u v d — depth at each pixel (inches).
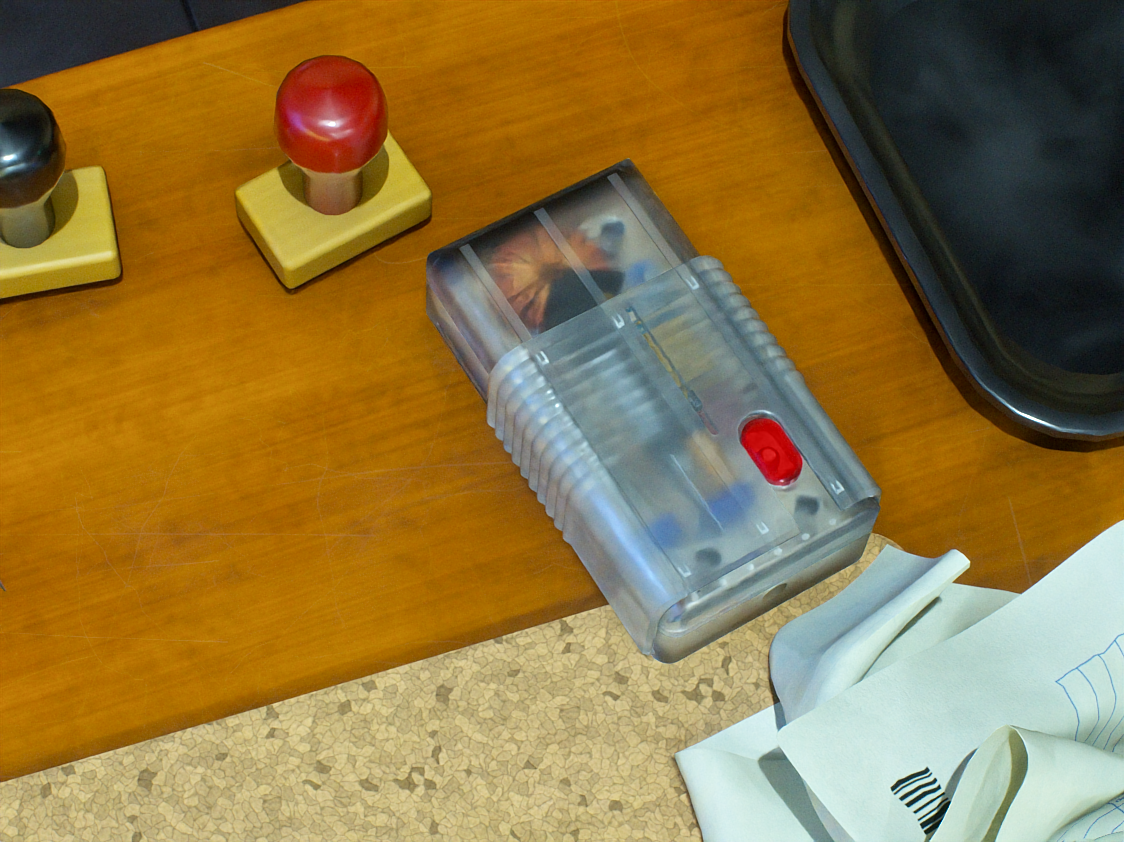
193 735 20.62
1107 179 23.68
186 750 20.56
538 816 20.53
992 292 23.05
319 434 22.07
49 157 20.64
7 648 21.01
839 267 23.15
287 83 20.95
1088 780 18.82
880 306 23.00
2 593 21.22
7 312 22.37
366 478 21.92
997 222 23.38
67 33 66.19
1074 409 22.17
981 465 22.38
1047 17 24.46
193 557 21.49
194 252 22.76
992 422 22.57
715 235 23.21
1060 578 20.61
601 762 20.77
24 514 21.55
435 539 21.71
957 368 22.78
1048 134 23.85
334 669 21.14
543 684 21.03
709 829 20.19
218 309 22.53
